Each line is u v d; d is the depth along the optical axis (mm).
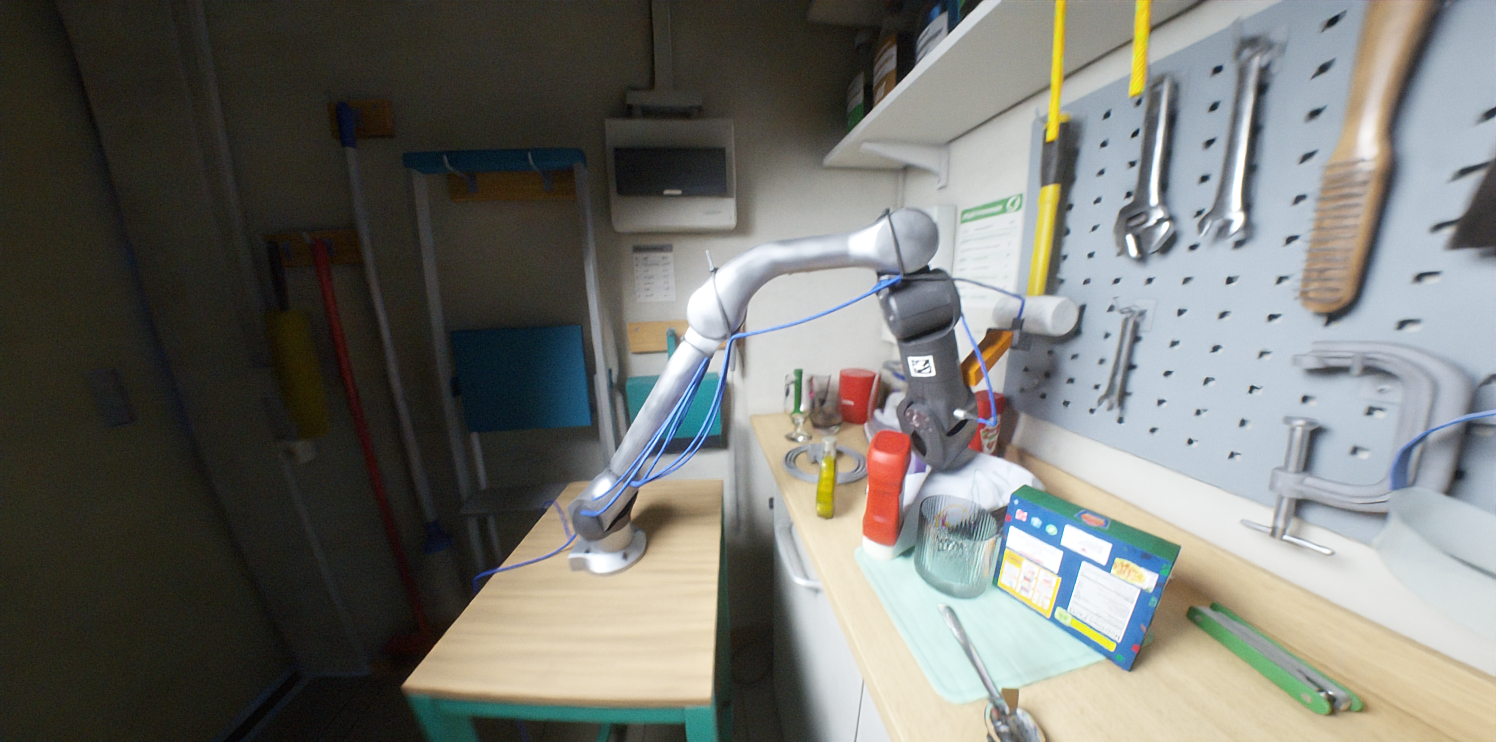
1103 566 285
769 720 912
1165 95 331
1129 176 397
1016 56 428
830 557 447
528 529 976
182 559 759
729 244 886
